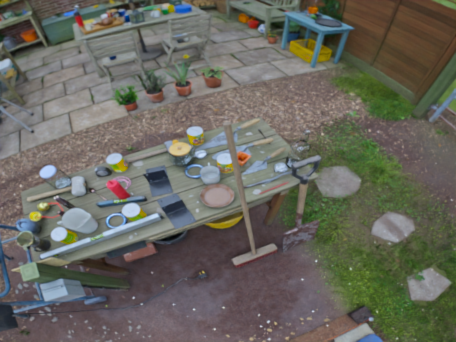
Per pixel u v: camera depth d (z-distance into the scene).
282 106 2.757
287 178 1.328
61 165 2.311
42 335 1.419
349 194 2.121
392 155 2.376
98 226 1.171
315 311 1.595
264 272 1.770
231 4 3.892
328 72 3.170
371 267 1.755
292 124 2.596
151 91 2.634
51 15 3.664
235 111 2.689
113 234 1.120
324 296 1.656
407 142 2.479
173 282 1.722
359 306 1.589
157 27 4.083
